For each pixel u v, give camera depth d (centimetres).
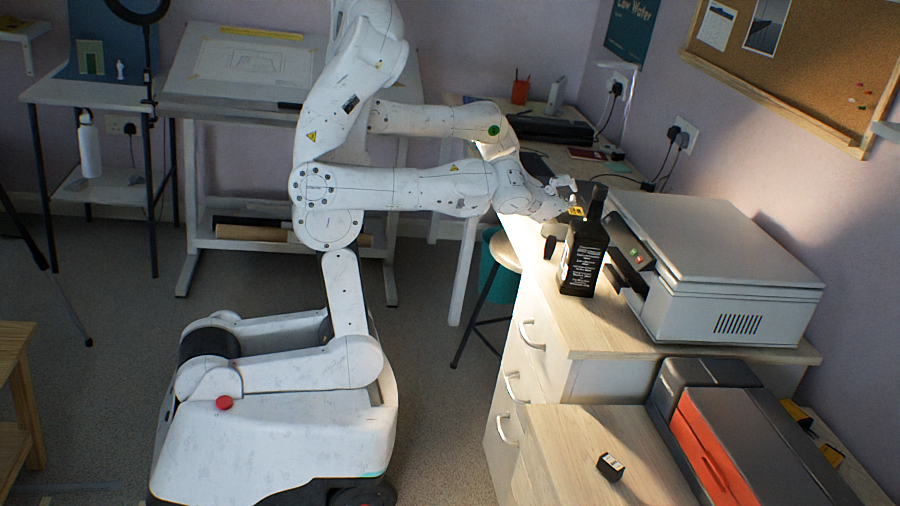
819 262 158.8
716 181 201.9
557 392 152.0
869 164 145.6
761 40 182.2
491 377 249.2
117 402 210.7
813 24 162.9
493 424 200.3
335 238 153.4
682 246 151.8
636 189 230.1
